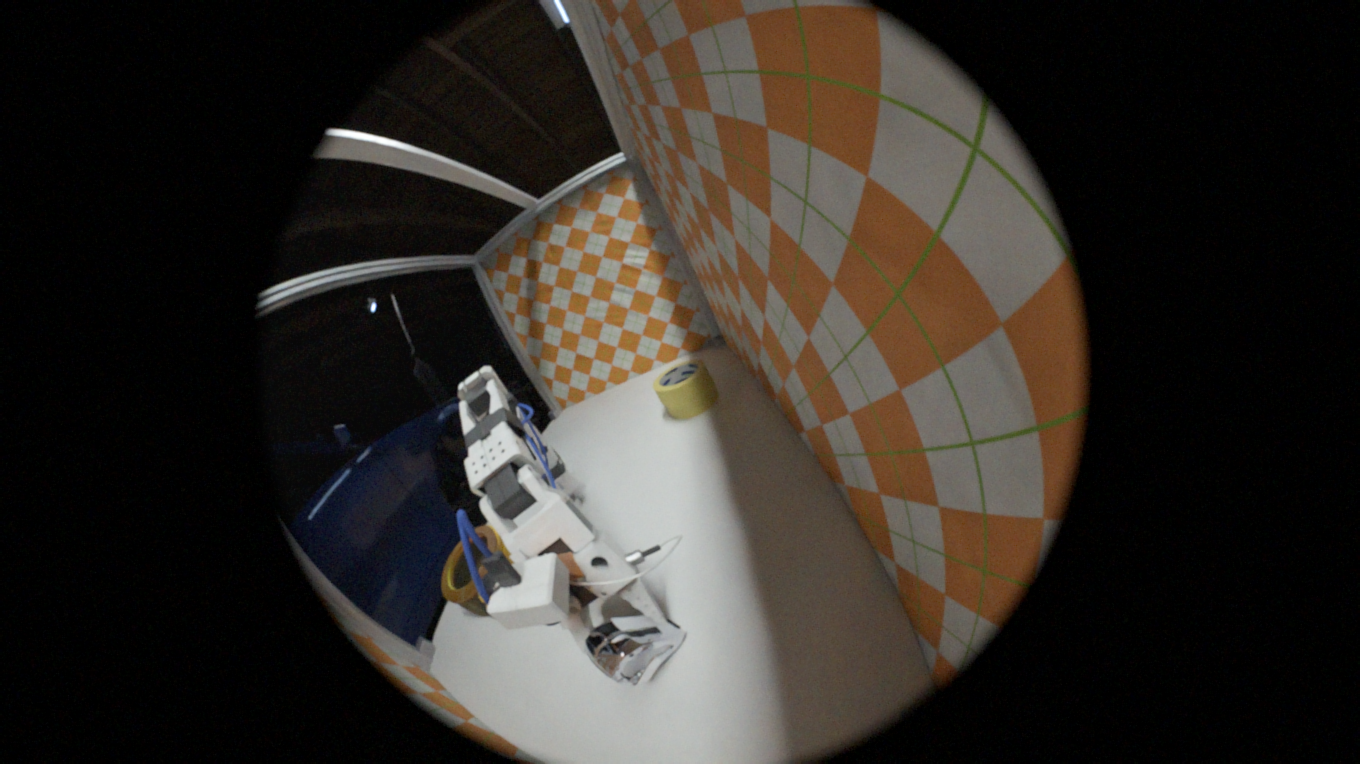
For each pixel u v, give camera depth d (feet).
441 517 2.113
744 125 0.268
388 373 9.346
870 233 0.192
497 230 6.603
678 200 1.143
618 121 1.032
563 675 0.268
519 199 1.487
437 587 1.316
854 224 0.211
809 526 0.554
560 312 2.235
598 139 5.992
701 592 0.510
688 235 1.438
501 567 0.202
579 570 0.368
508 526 0.397
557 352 2.396
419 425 2.442
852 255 0.247
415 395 13.886
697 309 2.264
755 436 1.033
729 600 0.456
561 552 0.395
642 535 0.796
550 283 2.117
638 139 1.102
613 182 1.763
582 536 0.419
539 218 1.849
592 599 0.362
